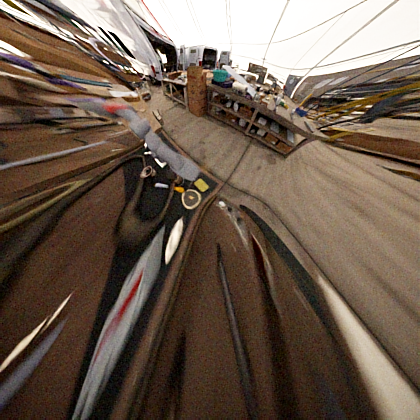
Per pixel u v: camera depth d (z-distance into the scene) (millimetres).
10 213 407
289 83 5610
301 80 4897
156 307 282
